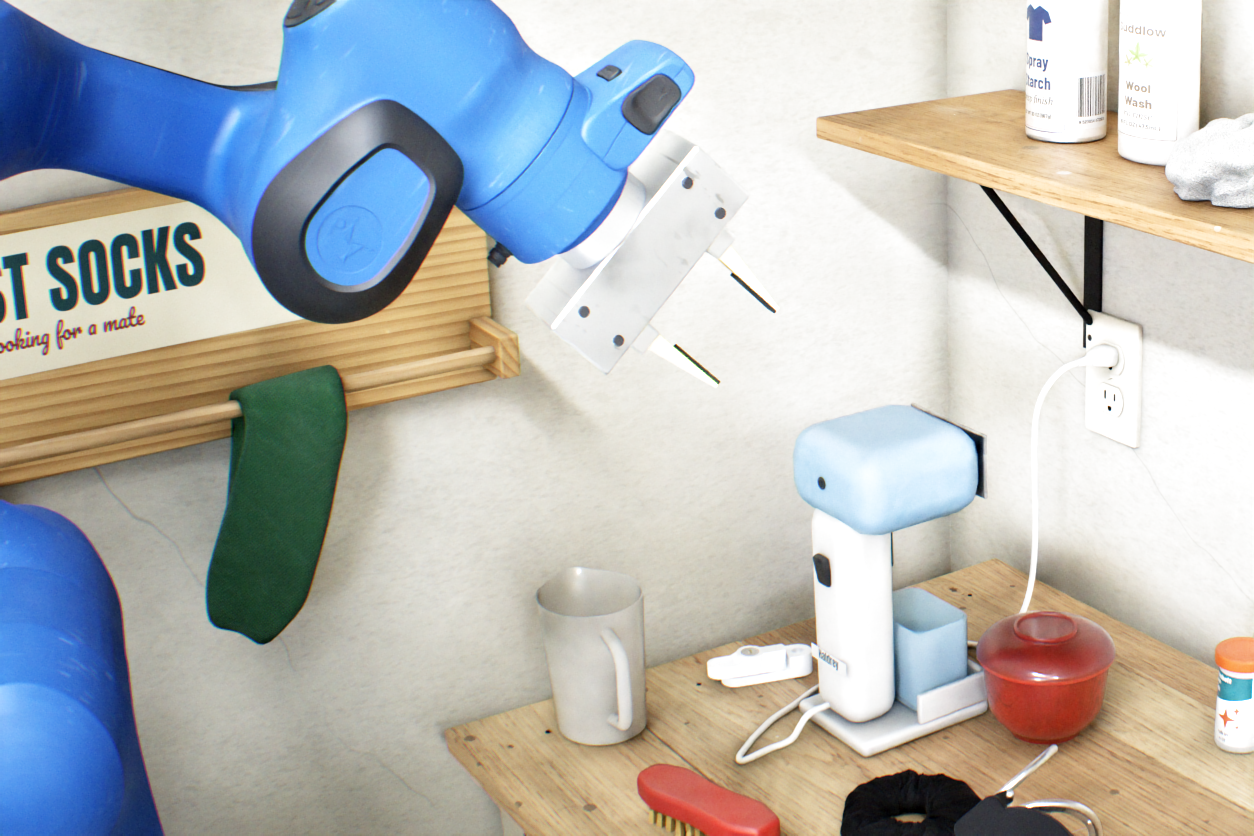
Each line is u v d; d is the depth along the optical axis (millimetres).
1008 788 1276
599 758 1463
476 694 1620
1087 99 1518
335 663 1519
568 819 1370
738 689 1589
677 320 1692
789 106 1727
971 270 1860
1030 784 1450
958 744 1509
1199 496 1658
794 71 1723
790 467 1809
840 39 1749
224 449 1419
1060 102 1514
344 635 1521
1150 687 1609
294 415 1368
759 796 1419
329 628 1510
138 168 885
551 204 904
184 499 1401
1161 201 1339
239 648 1454
